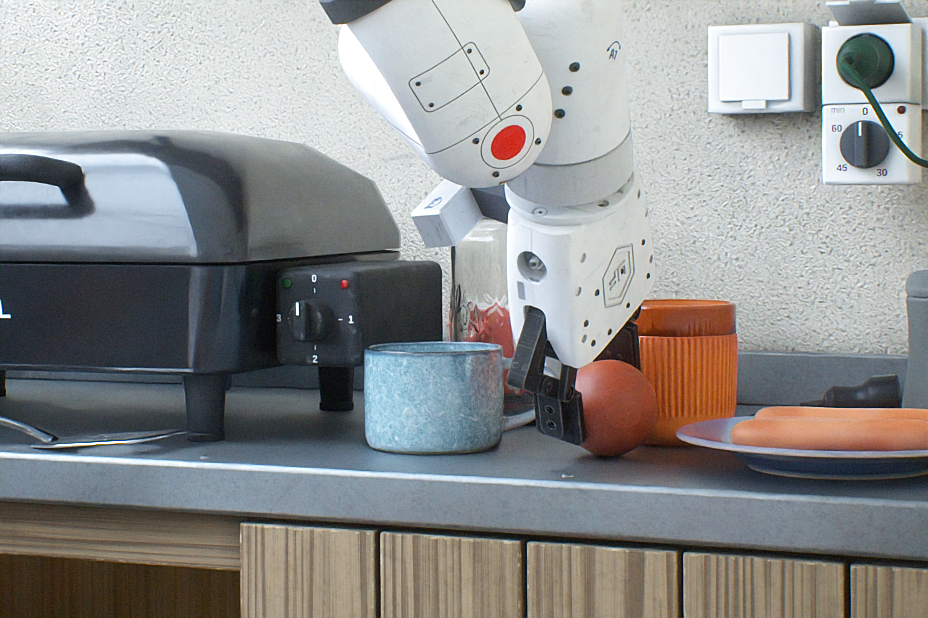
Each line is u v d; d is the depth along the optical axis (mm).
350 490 1317
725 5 1673
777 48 1617
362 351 1446
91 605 1912
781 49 1616
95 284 1455
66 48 1920
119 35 1897
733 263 1676
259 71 1841
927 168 1614
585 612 1259
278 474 1337
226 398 1745
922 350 1398
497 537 1288
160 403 1712
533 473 1294
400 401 1382
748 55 1626
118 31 1898
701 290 1688
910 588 1182
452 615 1294
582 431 1343
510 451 1397
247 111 1847
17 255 1478
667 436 1403
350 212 1583
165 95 1880
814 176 1649
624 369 1354
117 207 1453
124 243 1443
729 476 1275
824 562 1202
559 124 1212
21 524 1442
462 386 1379
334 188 1572
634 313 1372
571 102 1203
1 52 1948
